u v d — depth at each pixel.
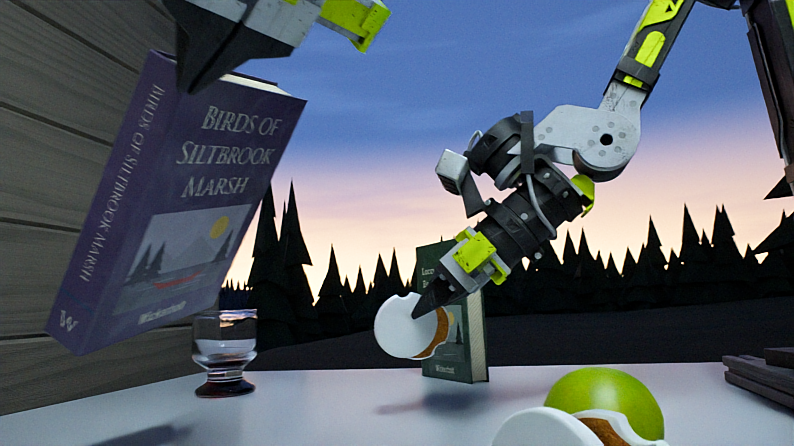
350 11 0.348
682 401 0.568
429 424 0.516
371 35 0.368
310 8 0.320
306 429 0.519
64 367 0.896
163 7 1.233
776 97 0.533
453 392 0.694
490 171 0.570
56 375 0.879
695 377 0.723
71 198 0.937
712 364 0.844
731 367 0.656
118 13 1.088
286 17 0.317
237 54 0.325
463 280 0.517
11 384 0.803
